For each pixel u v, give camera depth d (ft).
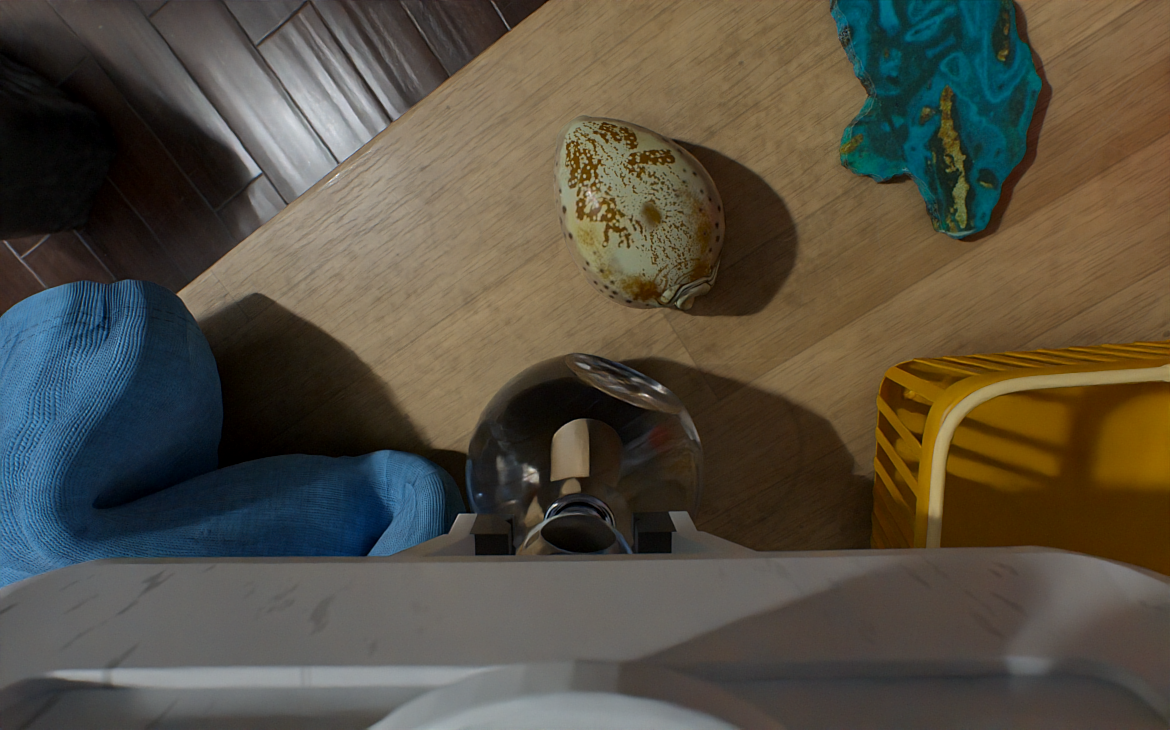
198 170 3.784
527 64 0.702
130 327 0.660
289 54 3.576
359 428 0.836
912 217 0.726
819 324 0.766
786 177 0.721
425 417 0.827
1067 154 0.699
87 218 3.879
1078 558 0.365
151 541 0.612
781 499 0.833
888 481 0.710
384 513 0.768
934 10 0.649
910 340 0.766
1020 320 0.752
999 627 0.299
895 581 0.345
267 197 3.807
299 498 0.715
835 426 0.801
